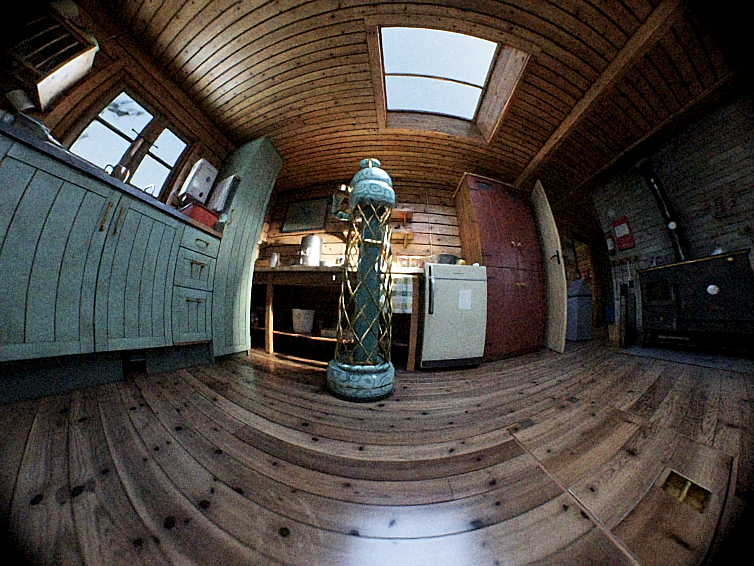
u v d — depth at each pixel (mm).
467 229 1773
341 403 792
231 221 986
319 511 147
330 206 2280
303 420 576
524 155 1084
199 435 236
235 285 1152
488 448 322
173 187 653
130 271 272
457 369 1303
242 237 1188
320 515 136
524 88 376
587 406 223
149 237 363
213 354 853
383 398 877
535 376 755
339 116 1146
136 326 294
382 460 371
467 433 452
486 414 550
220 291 985
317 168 1971
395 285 1366
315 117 1128
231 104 648
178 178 670
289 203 2354
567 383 472
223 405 473
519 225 1431
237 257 1157
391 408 757
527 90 377
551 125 531
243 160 1058
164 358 457
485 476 206
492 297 1393
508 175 1536
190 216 666
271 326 1551
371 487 247
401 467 330
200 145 741
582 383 382
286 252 2264
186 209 662
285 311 2182
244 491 136
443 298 1364
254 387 760
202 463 148
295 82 660
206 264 832
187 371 582
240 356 1183
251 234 1299
